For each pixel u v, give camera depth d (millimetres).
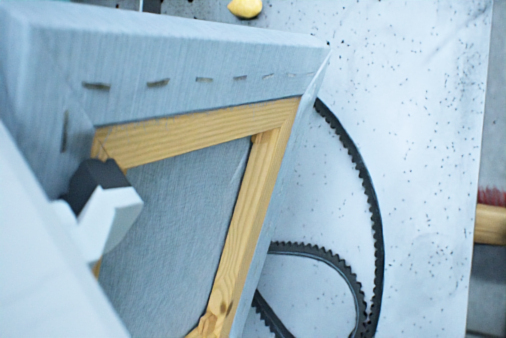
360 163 366
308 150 394
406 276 366
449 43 352
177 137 170
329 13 385
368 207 376
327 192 389
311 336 396
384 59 370
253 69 198
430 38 357
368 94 375
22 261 70
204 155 227
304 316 398
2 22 106
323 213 390
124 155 148
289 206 401
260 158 262
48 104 113
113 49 126
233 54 180
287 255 389
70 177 129
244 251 278
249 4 393
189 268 261
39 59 106
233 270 284
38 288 70
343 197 384
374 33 372
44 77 109
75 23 114
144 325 241
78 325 71
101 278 193
